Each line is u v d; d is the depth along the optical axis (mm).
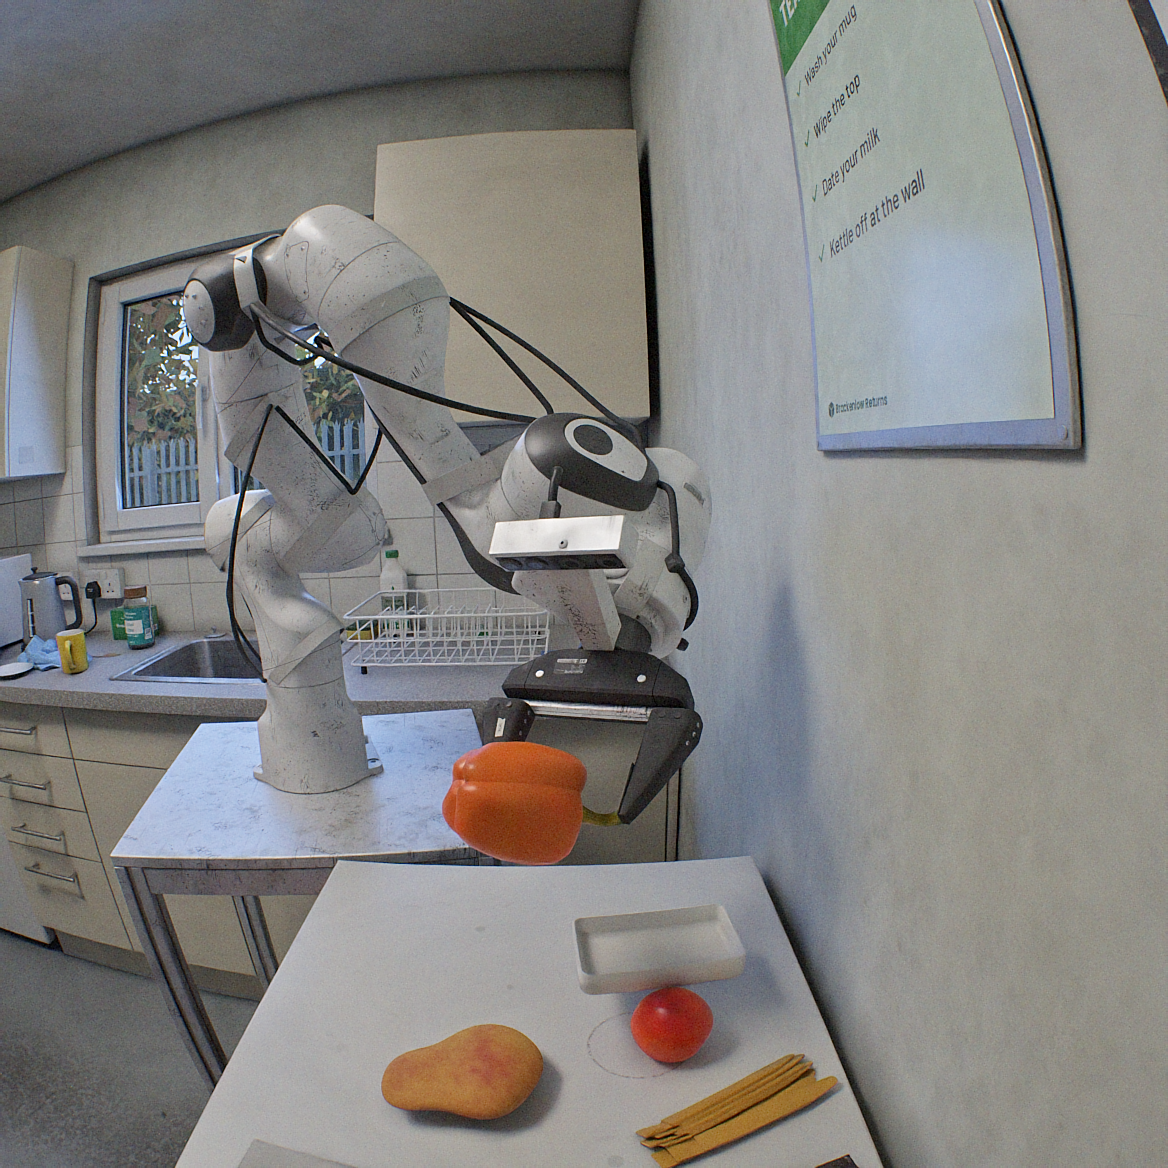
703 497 596
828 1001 484
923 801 365
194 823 764
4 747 1375
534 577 535
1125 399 188
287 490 793
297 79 1505
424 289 567
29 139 1327
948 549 342
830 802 527
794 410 600
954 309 294
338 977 514
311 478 807
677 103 991
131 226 1694
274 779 885
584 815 438
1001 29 184
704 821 1100
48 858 1429
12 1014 1223
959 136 248
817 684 568
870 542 451
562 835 406
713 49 699
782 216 564
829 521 531
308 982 503
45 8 790
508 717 495
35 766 1381
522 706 501
